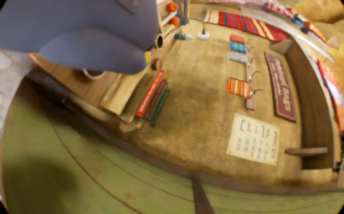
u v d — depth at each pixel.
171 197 0.141
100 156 0.186
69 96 0.703
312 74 0.283
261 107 0.442
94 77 0.217
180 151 0.411
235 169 0.341
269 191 0.252
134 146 0.435
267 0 0.578
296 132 0.339
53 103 0.346
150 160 0.401
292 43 0.443
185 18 0.598
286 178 0.261
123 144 0.445
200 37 0.719
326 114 0.178
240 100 0.476
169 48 0.684
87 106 0.597
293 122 0.357
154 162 0.395
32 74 0.344
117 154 0.282
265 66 0.548
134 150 0.427
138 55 0.058
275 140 0.351
